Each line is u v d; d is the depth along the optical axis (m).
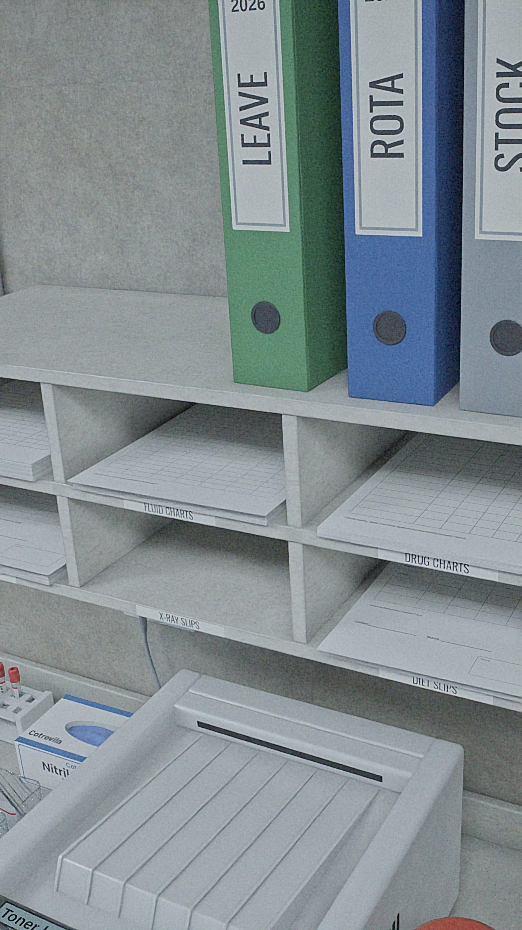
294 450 0.833
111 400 1.023
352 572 0.972
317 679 1.310
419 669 0.837
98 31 1.124
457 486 0.900
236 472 0.948
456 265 0.783
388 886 0.911
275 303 0.812
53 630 1.532
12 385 1.223
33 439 1.043
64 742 1.368
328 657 0.892
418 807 0.992
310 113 0.762
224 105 0.773
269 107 0.753
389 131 0.716
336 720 1.133
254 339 0.835
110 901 0.931
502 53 0.660
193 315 1.093
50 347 1.004
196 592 1.000
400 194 0.729
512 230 0.699
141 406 1.071
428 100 0.696
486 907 1.151
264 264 0.805
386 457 0.993
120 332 1.043
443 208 0.737
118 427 1.040
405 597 0.950
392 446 1.019
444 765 1.048
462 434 0.752
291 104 0.744
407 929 0.988
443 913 1.105
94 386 0.912
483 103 0.677
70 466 0.981
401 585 0.971
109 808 1.064
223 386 0.855
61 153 1.209
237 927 0.871
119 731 1.133
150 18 1.087
